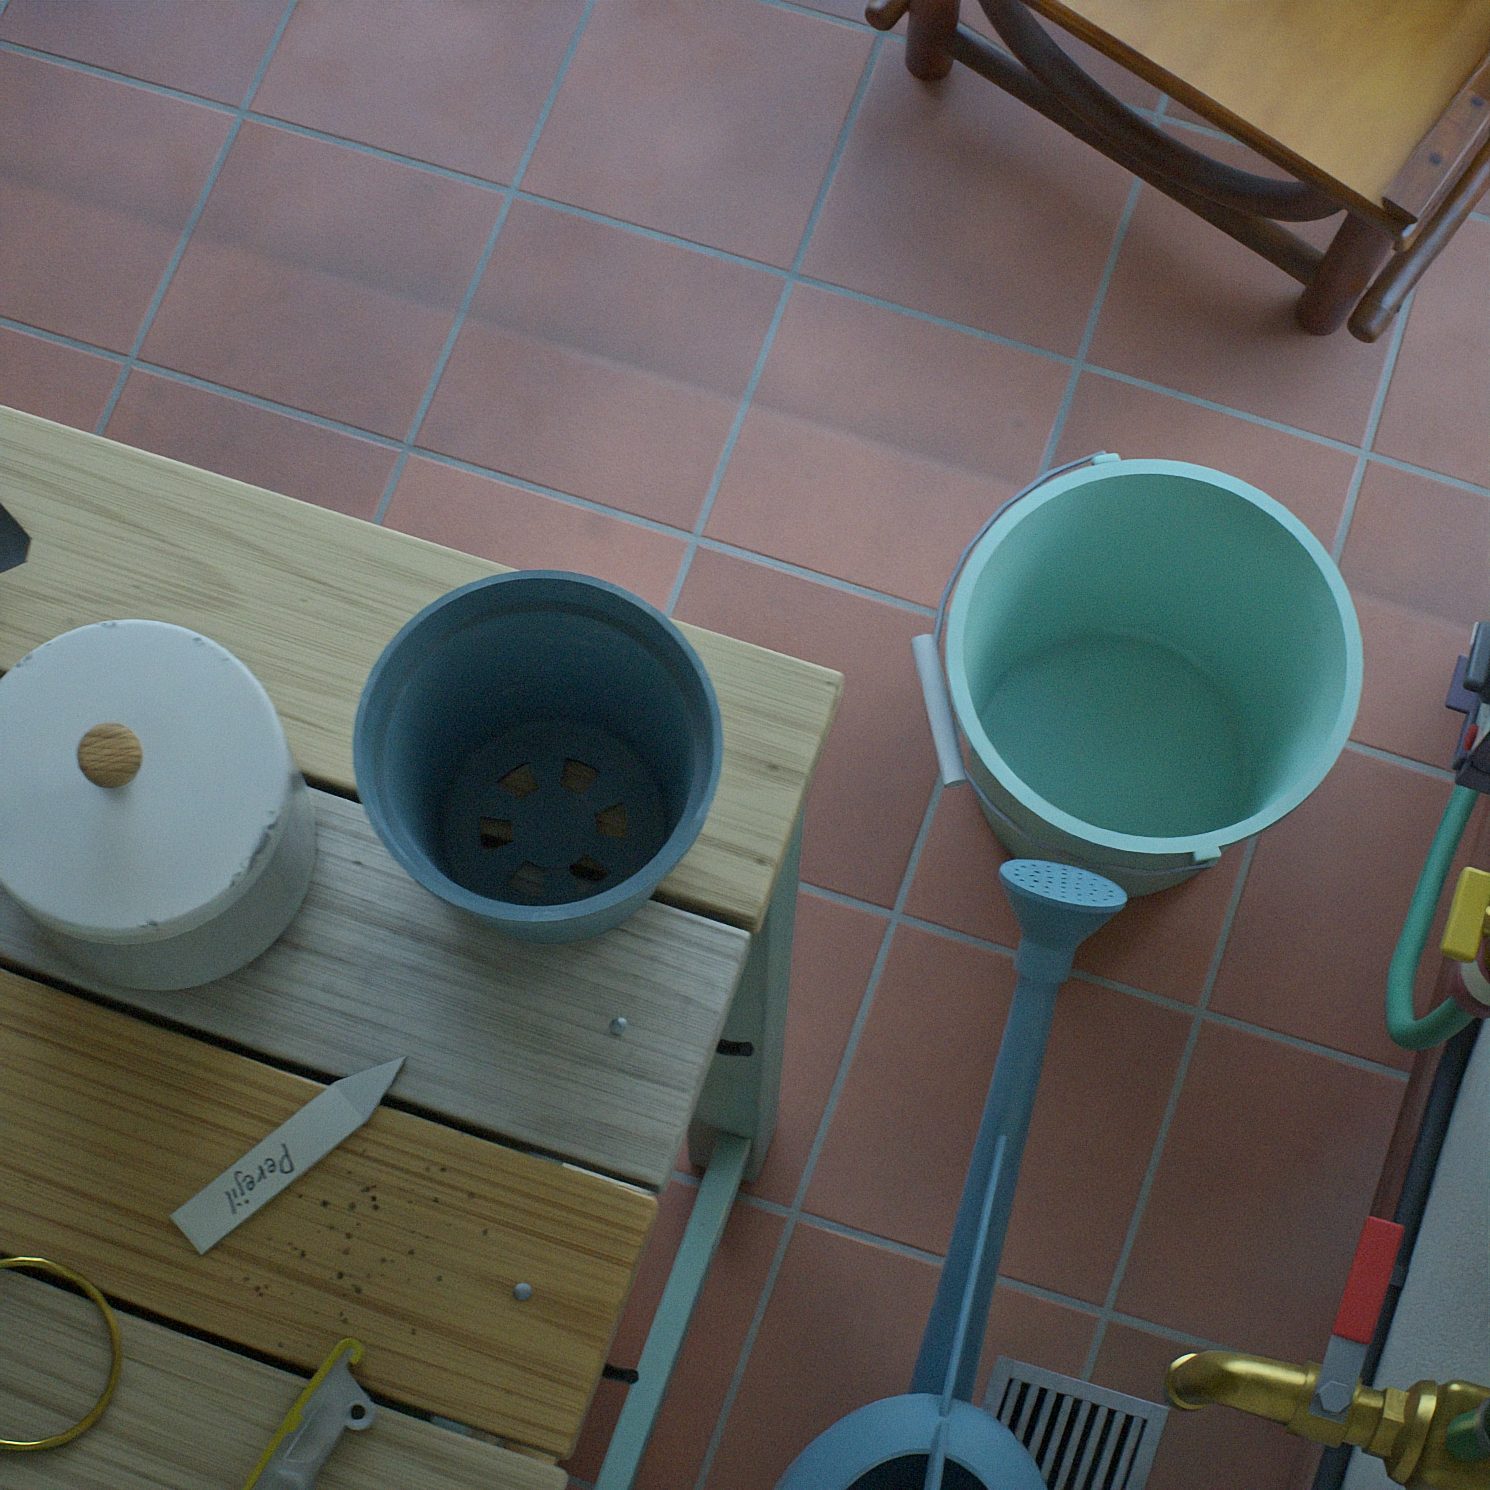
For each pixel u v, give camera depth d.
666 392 2.118
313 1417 1.058
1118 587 1.999
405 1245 1.085
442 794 1.130
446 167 2.176
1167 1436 1.883
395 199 2.168
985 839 2.014
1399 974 1.730
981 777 1.922
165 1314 1.077
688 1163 1.942
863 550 2.080
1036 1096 1.957
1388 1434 1.291
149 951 1.058
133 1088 1.103
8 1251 1.083
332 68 2.203
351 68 2.203
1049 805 1.792
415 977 1.118
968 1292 1.745
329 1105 1.099
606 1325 1.076
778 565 2.077
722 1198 1.781
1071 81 2.069
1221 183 2.046
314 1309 1.077
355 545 1.173
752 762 1.145
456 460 2.101
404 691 1.059
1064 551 1.934
